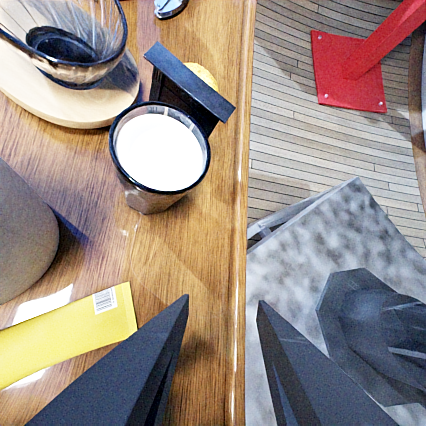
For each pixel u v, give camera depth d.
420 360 0.430
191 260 0.301
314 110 1.505
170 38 0.378
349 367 0.471
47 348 0.221
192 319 0.284
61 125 0.292
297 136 1.408
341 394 0.052
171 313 0.074
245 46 0.403
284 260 0.498
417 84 1.831
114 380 0.051
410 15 1.380
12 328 0.220
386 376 0.489
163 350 0.061
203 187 0.333
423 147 1.699
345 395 0.051
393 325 0.435
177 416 0.258
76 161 0.286
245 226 0.317
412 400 0.491
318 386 0.052
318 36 1.654
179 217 0.310
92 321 0.242
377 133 1.622
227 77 0.398
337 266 0.535
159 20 0.379
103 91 0.286
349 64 1.605
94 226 0.275
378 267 0.569
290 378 0.058
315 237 0.538
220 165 0.352
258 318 0.086
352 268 0.546
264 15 1.563
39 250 0.206
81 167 0.286
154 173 0.205
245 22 0.419
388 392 0.481
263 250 0.489
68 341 0.229
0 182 0.138
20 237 0.165
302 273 0.503
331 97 1.561
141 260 0.282
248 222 1.162
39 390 0.231
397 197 1.522
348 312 0.478
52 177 0.274
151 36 0.367
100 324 0.245
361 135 1.575
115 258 0.273
